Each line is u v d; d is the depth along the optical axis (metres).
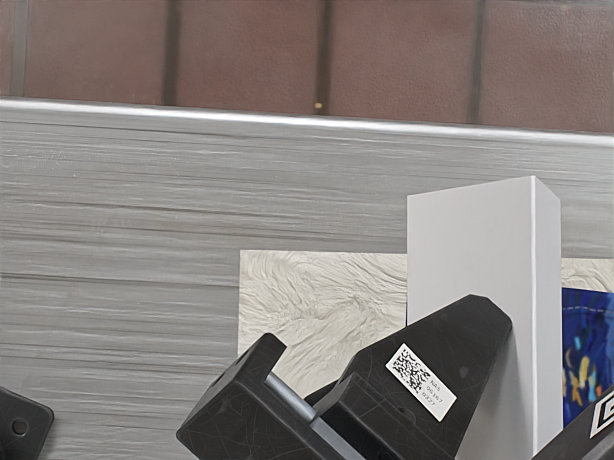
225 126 0.488
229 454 0.307
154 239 0.488
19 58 1.397
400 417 0.312
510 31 1.398
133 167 0.488
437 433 0.327
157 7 1.398
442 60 1.398
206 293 0.488
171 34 1.397
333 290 0.488
